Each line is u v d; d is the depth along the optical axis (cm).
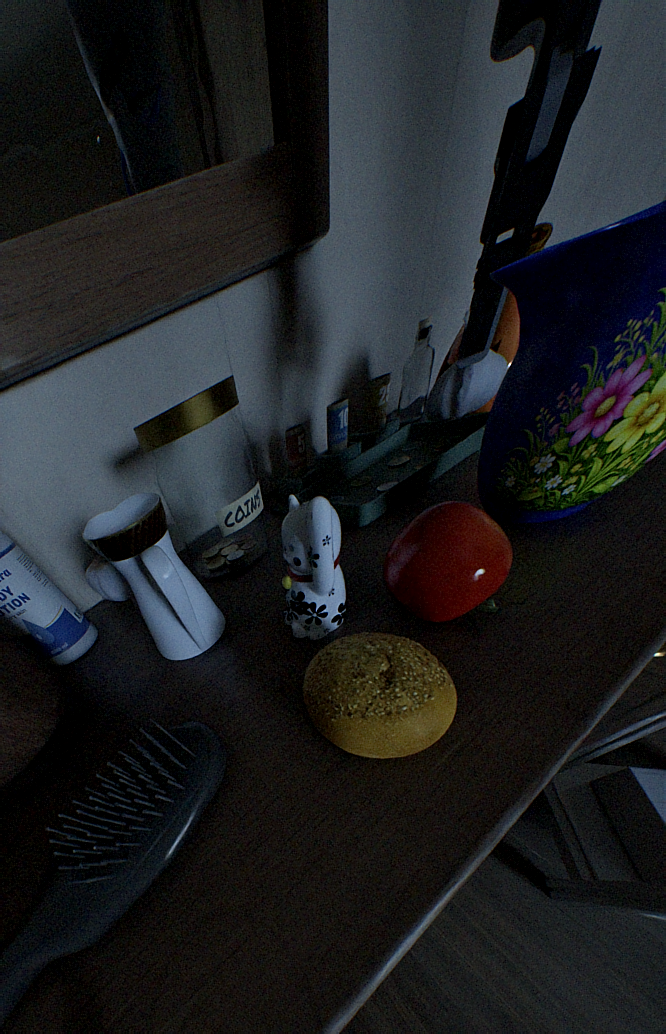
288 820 12.3
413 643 12.5
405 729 10.7
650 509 16.2
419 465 29.2
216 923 10.8
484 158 35.5
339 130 26.9
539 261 12.2
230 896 11.2
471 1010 52.8
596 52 13.9
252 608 23.9
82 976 11.2
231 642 21.8
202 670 20.9
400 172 31.4
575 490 16.0
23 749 16.5
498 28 14.3
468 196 36.9
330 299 34.3
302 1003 8.7
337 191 29.2
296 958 9.4
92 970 11.2
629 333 11.7
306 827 11.8
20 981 10.7
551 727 11.1
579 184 45.8
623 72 39.8
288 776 13.5
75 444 28.3
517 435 15.7
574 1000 49.9
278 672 18.1
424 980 56.9
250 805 13.2
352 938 9.3
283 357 34.8
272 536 31.9
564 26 13.1
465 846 9.8
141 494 17.9
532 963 53.8
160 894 12.1
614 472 15.0
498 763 11.0
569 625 13.5
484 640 14.5
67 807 16.9
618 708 43.7
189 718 18.2
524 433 15.4
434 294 41.8
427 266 38.9
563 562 16.0
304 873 10.8
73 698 21.6
